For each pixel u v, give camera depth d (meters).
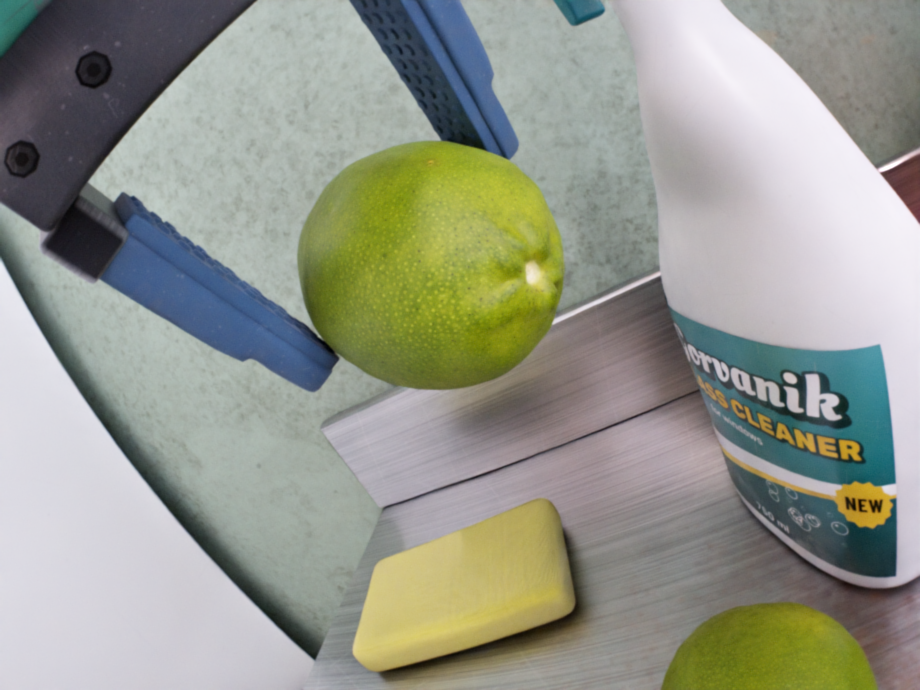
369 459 0.341
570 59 0.233
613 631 0.171
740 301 0.117
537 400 0.300
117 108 0.051
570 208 0.265
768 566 0.157
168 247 0.072
